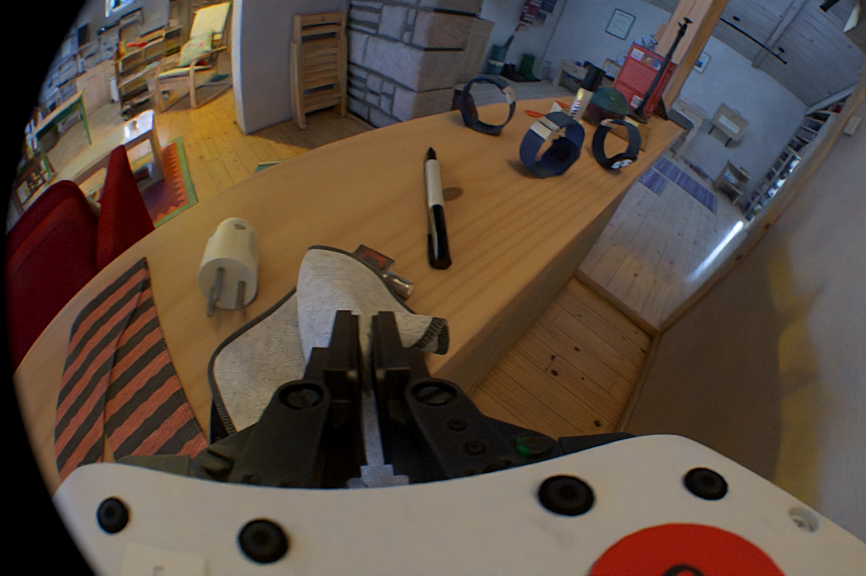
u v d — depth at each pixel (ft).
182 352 0.347
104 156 1.880
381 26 4.988
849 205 1.616
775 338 1.977
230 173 4.460
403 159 0.903
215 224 0.530
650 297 5.618
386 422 0.210
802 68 6.628
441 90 6.127
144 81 5.776
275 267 0.536
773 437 1.346
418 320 0.355
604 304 5.384
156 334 0.326
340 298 0.328
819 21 3.853
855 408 0.845
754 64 8.953
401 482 0.402
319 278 0.396
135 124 2.618
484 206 0.869
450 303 0.632
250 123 5.217
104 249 1.017
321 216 0.660
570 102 1.963
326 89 6.519
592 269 5.562
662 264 6.496
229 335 0.415
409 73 5.357
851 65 4.135
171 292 0.392
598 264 5.712
